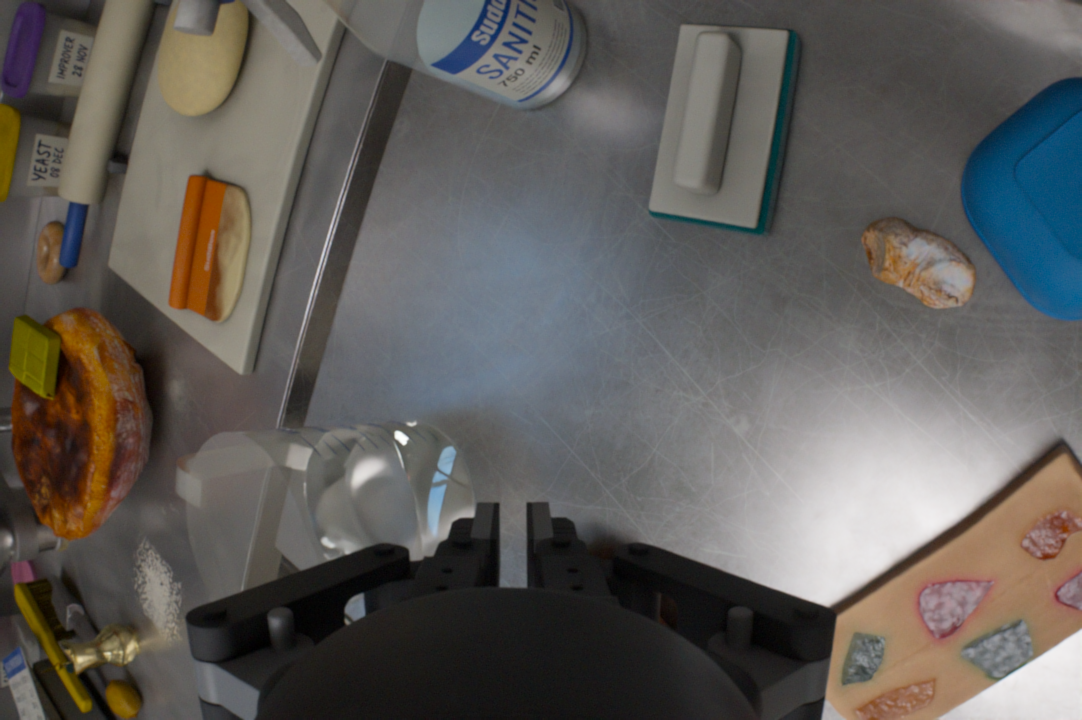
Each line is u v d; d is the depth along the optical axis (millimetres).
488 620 77
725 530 388
